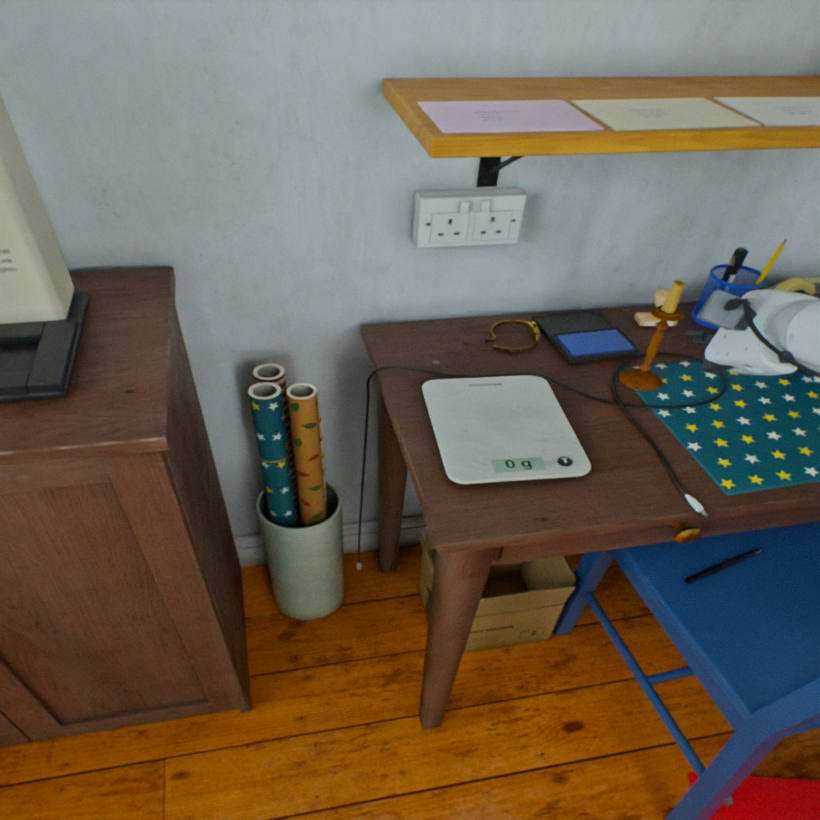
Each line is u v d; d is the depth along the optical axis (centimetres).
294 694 135.4
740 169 105.4
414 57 84.4
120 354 79.9
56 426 69.7
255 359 115.3
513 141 69.7
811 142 76.4
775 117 77.6
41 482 72.0
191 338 109.6
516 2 82.0
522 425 90.4
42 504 75.7
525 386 97.1
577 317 115.3
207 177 90.7
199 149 87.8
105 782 121.4
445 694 118.5
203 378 116.2
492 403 93.8
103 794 119.8
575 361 104.7
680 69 91.9
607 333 109.7
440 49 84.3
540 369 103.4
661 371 104.3
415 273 108.4
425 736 130.0
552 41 86.1
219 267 101.0
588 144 71.5
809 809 121.4
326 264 104.1
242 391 120.1
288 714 132.2
